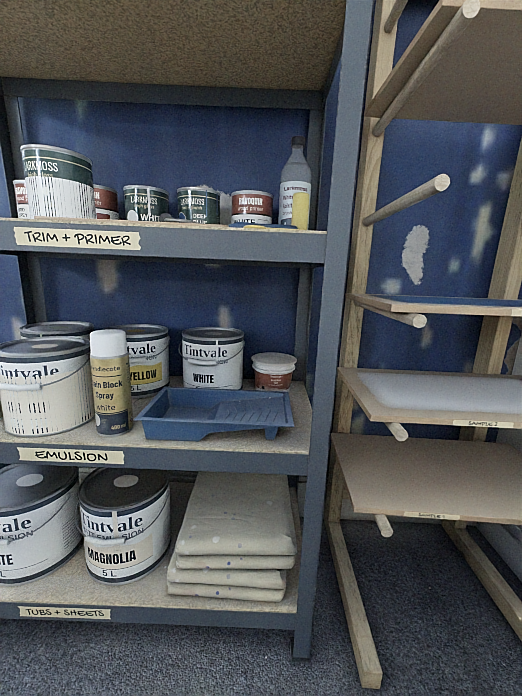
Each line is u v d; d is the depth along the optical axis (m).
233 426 0.581
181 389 0.723
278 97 0.778
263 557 0.663
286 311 0.938
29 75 0.766
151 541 0.717
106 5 0.552
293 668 0.674
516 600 0.792
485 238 0.882
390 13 0.665
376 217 0.698
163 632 0.730
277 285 0.921
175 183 0.861
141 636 0.721
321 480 0.581
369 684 0.643
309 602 0.648
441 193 0.857
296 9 0.543
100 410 0.586
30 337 0.744
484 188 0.852
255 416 0.633
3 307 0.948
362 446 0.844
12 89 0.783
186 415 0.693
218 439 0.604
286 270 0.910
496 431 1.019
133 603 0.664
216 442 0.593
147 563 0.720
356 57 0.427
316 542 0.613
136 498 0.694
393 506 0.628
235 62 0.683
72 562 0.750
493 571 0.867
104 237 0.489
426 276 0.908
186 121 0.825
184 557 0.662
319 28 0.582
